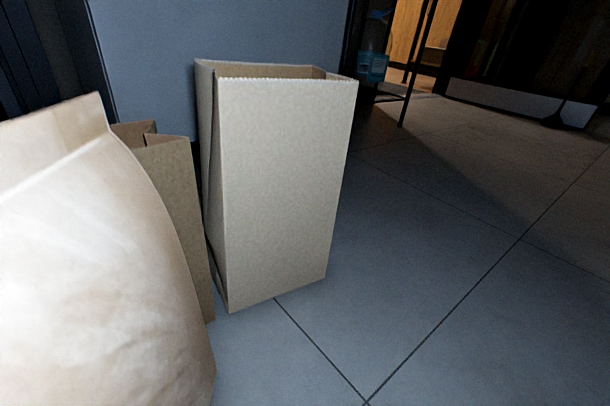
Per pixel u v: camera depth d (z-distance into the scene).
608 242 0.766
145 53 0.608
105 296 0.160
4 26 0.748
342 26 0.900
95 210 0.166
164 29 0.610
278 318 0.455
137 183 0.207
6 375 0.110
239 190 0.345
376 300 0.509
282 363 0.396
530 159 1.282
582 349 0.476
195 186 0.323
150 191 0.219
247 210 0.367
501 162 1.205
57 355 0.129
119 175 0.193
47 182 0.147
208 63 0.352
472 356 0.440
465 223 0.763
